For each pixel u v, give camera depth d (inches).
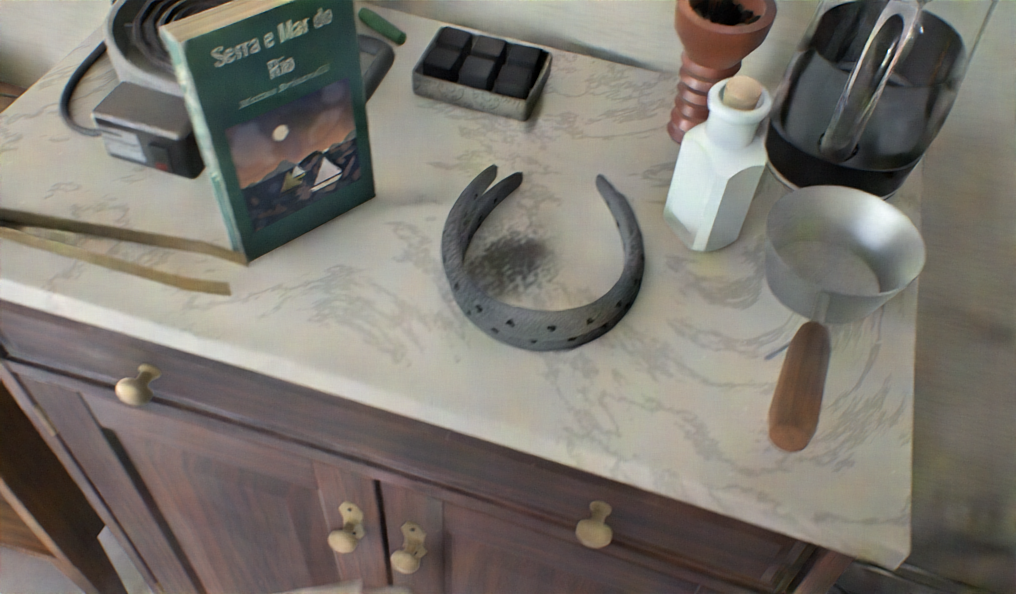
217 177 22.24
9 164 26.51
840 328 24.25
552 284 24.73
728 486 21.03
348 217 25.96
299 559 35.33
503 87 28.64
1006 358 37.55
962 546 48.51
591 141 28.68
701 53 25.52
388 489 27.90
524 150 28.24
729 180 23.48
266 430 27.73
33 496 40.38
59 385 29.39
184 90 20.55
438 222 26.03
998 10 27.41
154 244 24.79
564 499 24.80
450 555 30.81
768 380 23.03
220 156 21.69
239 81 20.73
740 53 25.30
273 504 31.86
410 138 28.31
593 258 25.44
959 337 37.43
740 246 26.02
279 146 22.75
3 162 26.54
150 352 25.72
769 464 21.46
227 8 20.06
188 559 40.05
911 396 22.97
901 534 20.55
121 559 53.70
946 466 43.94
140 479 34.20
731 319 24.25
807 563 23.79
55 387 29.49
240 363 23.38
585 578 28.84
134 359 26.35
